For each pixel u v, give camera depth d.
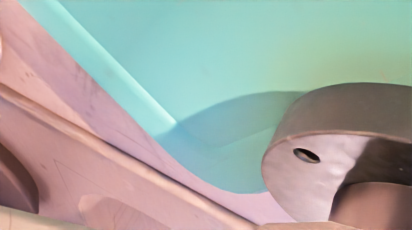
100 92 0.266
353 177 0.167
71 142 0.311
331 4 0.155
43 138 0.326
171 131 0.230
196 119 0.221
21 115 0.320
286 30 0.169
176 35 0.193
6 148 0.364
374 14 0.151
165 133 0.233
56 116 0.300
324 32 0.163
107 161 0.305
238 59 0.187
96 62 0.222
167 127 0.230
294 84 0.183
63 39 0.222
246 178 0.227
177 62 0.203
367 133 0.149
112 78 0.224
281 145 0.165
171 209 0.306
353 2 0.152
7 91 0.307
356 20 0.155
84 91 0.272
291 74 0.181
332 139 0.155
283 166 0.175
